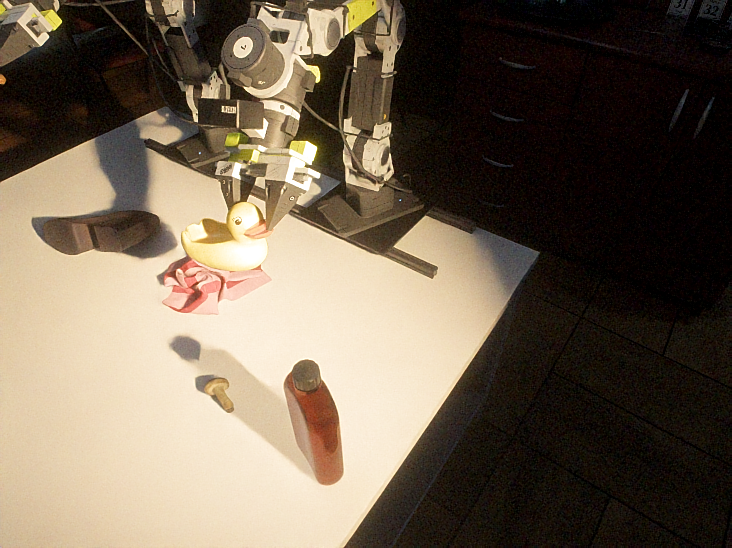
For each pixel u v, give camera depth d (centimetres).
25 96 330.7
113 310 87.3
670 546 120.8
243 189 66.6
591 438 143.7
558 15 158.0
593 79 150.2
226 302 88.8
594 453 140.2
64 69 367.5
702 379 158.6
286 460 66.8
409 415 72.0
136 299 89.3
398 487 110.3
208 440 68.9
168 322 85.2
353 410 72.6
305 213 104.4
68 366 78.1
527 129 174.0
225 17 207.1
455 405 126.1
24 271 94.9
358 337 82.9
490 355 121.0
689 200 152.4
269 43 54.1
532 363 164.1
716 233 152.7
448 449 117.1
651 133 148.4
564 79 155.8
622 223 171.5
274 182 59.2
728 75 125.4
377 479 64.9
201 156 120.4
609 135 157.0
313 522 60.8
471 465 138.0
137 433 69.6
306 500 62.8
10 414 71.4
